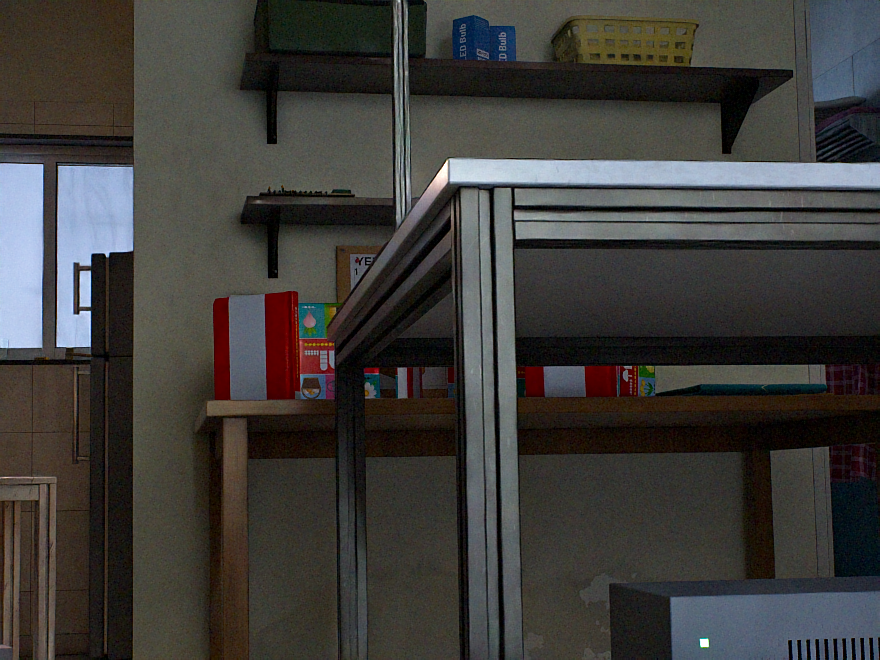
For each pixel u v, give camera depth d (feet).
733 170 4.156
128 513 17.744
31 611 19.313
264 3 10.706
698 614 5.373
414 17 10.693
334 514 11.127
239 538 8.596
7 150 20.201
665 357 8.312
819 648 5.424
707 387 10.161
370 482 11.197
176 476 10.956
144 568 10.852
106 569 17.674
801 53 12.154
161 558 10.879
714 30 12.040
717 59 12.019
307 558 11.060
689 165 4.139
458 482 4.096
